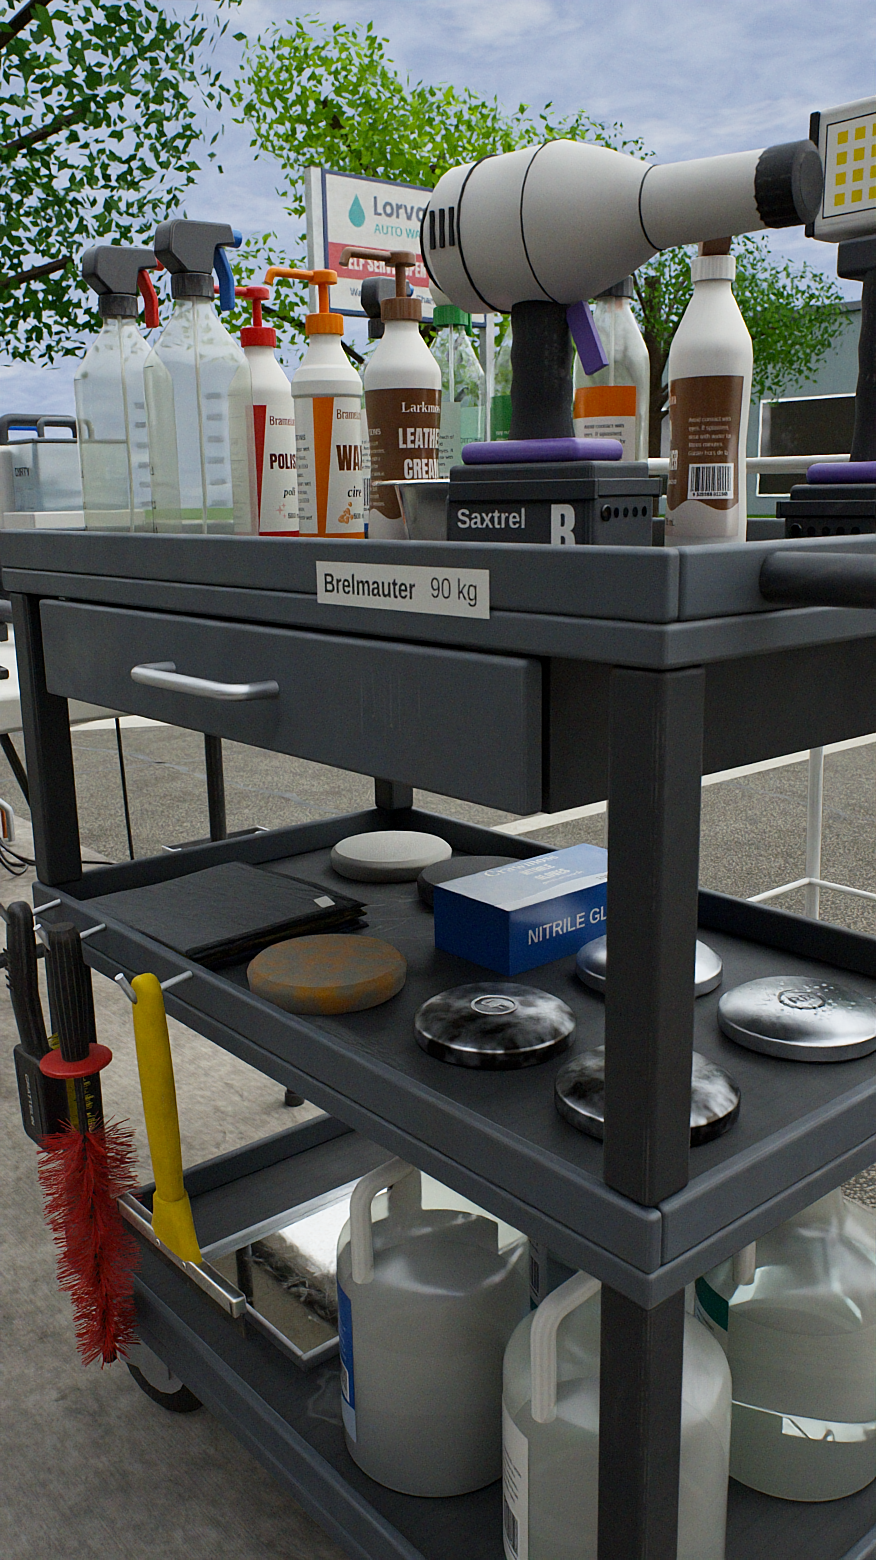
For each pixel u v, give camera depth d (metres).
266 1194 1.431
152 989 0.976
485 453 0.783
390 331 1.031
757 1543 0.947
